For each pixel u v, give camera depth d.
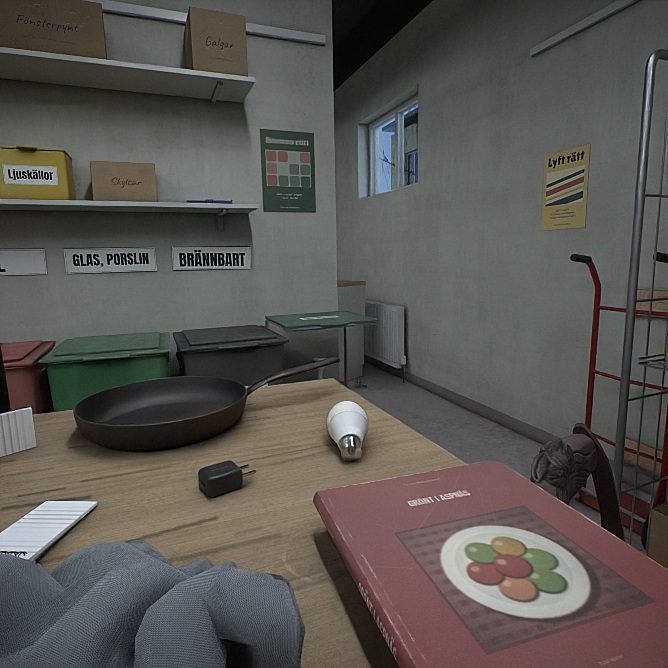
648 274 2.156
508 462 2.607
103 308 2.265
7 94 2.010
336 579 0.382
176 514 0.485
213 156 2.352
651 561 0.332
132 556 0.317
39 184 1.914
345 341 2.622
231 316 2.498
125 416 0.783
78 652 0.237
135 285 2.303
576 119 2.447
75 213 2.166
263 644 0.225
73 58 1.831
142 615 0.273
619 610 0.288
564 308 2.612
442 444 2.873
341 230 5.519
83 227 2.185
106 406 0.786
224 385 0.850
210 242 2.405
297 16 2.407
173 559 0.412
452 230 3.514
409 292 4.171
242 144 2.395
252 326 2.324
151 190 2.069
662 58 1.260
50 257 2.153
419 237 3.948
